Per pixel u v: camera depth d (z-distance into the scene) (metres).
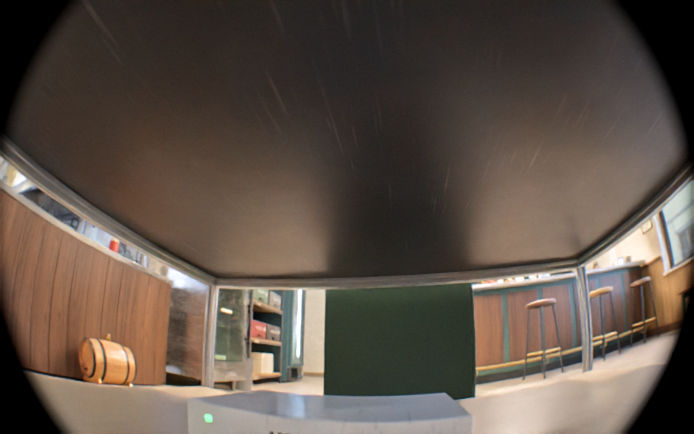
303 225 0.760
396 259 0.999
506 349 3.018
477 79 0.340
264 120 0.424
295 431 0.306
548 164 0.491
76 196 0.595
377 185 0.587
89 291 1.462
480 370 2.872
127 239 0.796
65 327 1.198
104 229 0.722
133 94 0.346
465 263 1.051
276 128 0.440
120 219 0.742
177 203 0.656
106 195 0.611
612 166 0.466
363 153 0.497
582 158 0.460
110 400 0.485
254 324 3.345
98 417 0.343
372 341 1.262
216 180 0.570
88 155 0.460
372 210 0.682
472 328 1.206
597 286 3.005
